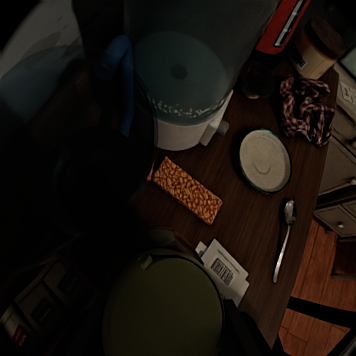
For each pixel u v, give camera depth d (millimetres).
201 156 350
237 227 333
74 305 244
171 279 68
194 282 71
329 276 1325
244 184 356
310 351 1162
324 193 1109
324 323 1231
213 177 346
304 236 359
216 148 361
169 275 69
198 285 71
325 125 416
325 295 1283
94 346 58
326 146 429
